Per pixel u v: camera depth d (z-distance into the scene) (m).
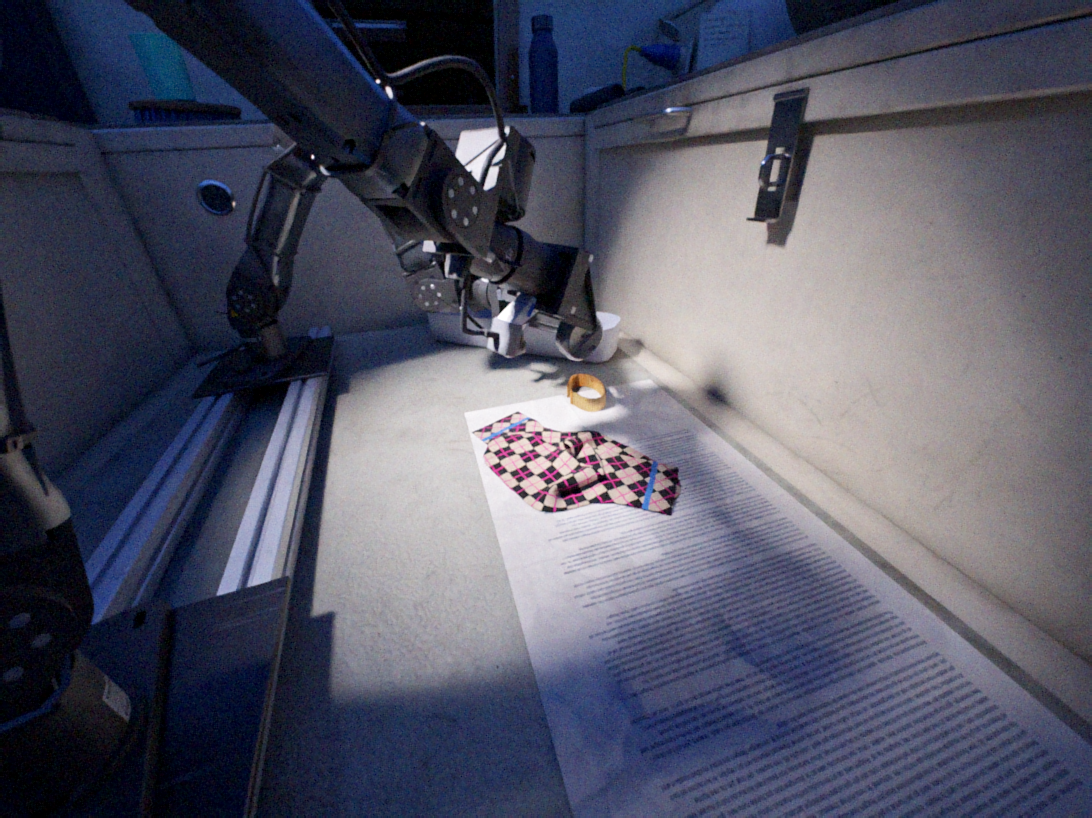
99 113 1.111
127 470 0.521
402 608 0.340
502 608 0.337
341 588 0.359
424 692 0.284
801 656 0.293
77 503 0.469
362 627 0.327
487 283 0.601
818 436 0.465
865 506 0.419
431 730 0.264
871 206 0.368
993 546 0.324
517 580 0.359
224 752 0.218
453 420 0.597
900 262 0.353
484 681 0.288
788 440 0.508
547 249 0.430
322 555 0.391
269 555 0.343
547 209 0.956
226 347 0.897
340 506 0.449
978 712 0.257
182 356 0.833
